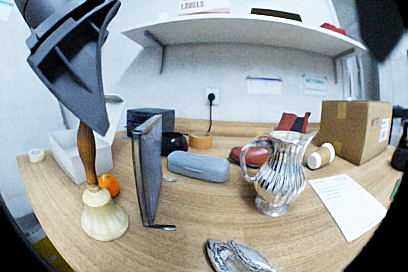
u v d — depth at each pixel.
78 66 0.080
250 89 0.690
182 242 0.114
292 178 0.141
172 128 0.670
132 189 0.218
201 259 0.087
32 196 0.062
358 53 0.359
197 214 0.174
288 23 0.414
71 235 0.059
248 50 0.696
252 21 0.468
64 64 0.067
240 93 0.703
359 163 0.154
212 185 0.265
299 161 0.149
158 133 0.221
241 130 0.678
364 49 0.289
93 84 0.090
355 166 0.165
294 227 0.105
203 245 0.110
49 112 0.489
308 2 0.588
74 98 0.076
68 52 0.072
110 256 0.062
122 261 0.062
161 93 0.801
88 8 0.086
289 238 0.089
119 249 0.079
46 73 0.057
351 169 0.166
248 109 0.692
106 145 0.285
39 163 0.152
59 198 0.107
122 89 0.871
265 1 0.668
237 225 0.143
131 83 0.853
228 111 0.715
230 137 0.672
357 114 0.205
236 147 0.385
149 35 0.622
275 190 0.144
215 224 0.150
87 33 0.086
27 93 0.325
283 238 0.093
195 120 0.733
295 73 0.631
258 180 0.179
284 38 0.545
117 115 0.322
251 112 0.688
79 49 0.080
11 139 0.183
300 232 0.090
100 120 0.091
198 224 0.151
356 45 0.311
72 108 0.071
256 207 0.178
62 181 0.152
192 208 0.189
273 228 0.119
